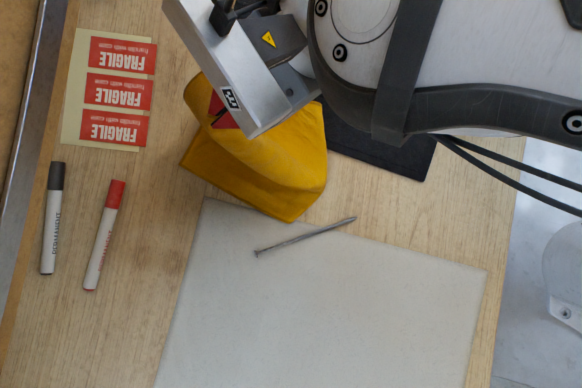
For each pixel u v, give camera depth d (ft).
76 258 2.102
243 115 0.900
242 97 0.873
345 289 2.085
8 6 1.106
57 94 1.295
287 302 2.085
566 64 0.525
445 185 2.099
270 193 2.101
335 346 2.076
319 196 2.087
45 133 1.272
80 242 2.104
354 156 2.095
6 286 1.206
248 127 0.911
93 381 2.082
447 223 2.093
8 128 1.142
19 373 2.086
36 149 1.214
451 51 0.576
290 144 2.076
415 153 2.091
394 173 2.103
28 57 1.161
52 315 2.094
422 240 2.091
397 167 2.091
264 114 0.882
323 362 2.074
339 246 2.093
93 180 2.114
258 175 2.103
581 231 2.434
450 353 2.071
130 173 2.114
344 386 2.070
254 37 0.928
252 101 0.878
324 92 0.746
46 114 1.230
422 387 2.067
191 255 2.097
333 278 2.088
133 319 2.090
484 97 0.570
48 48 1.193
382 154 2.093
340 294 2.085
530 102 0.545
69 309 2.094
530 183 2.554
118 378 2.081
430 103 0.609
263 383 2.073
